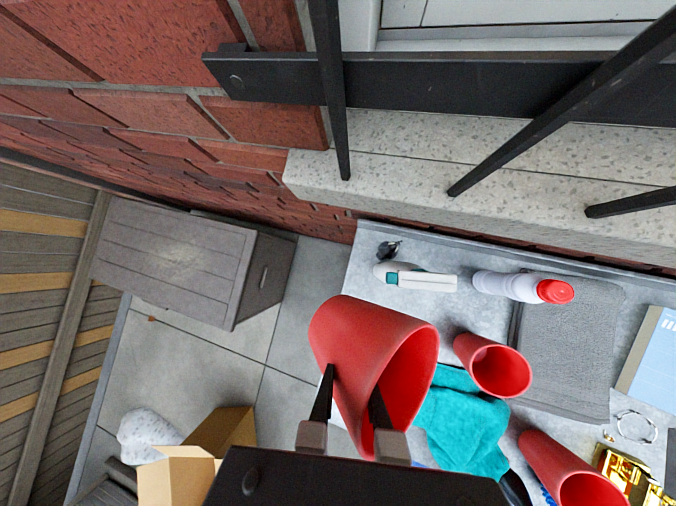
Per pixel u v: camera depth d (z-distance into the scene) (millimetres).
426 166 192
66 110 273
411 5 143
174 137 283
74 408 1545
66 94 229
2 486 1273
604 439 365
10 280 1114
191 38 120
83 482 1668
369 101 114
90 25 127
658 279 317
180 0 100
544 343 380
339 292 1335
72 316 1381
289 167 224
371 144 204
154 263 945
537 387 376
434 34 162
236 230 865
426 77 93
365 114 209
